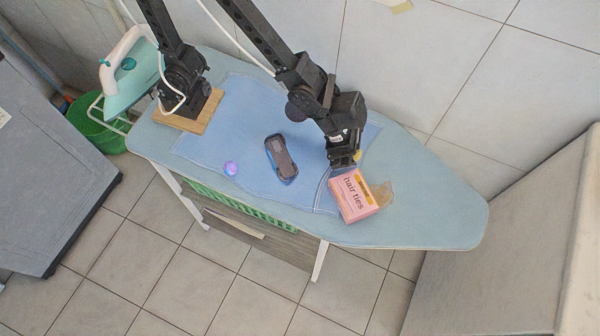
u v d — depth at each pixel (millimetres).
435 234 880
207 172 942
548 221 774
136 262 1677
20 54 1658
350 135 823
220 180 933
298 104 747
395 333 1564
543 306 668
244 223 1270
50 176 1402
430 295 1354
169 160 955
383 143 981
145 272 1659
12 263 1400
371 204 865
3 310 1589
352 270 1670
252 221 1273
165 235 1729
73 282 1639
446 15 710
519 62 727
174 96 909
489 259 982
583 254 632
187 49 819
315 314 1592
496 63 751
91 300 1609
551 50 678
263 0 884
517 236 881
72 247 1703
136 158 1893
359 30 834
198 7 1011
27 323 1569
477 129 937
